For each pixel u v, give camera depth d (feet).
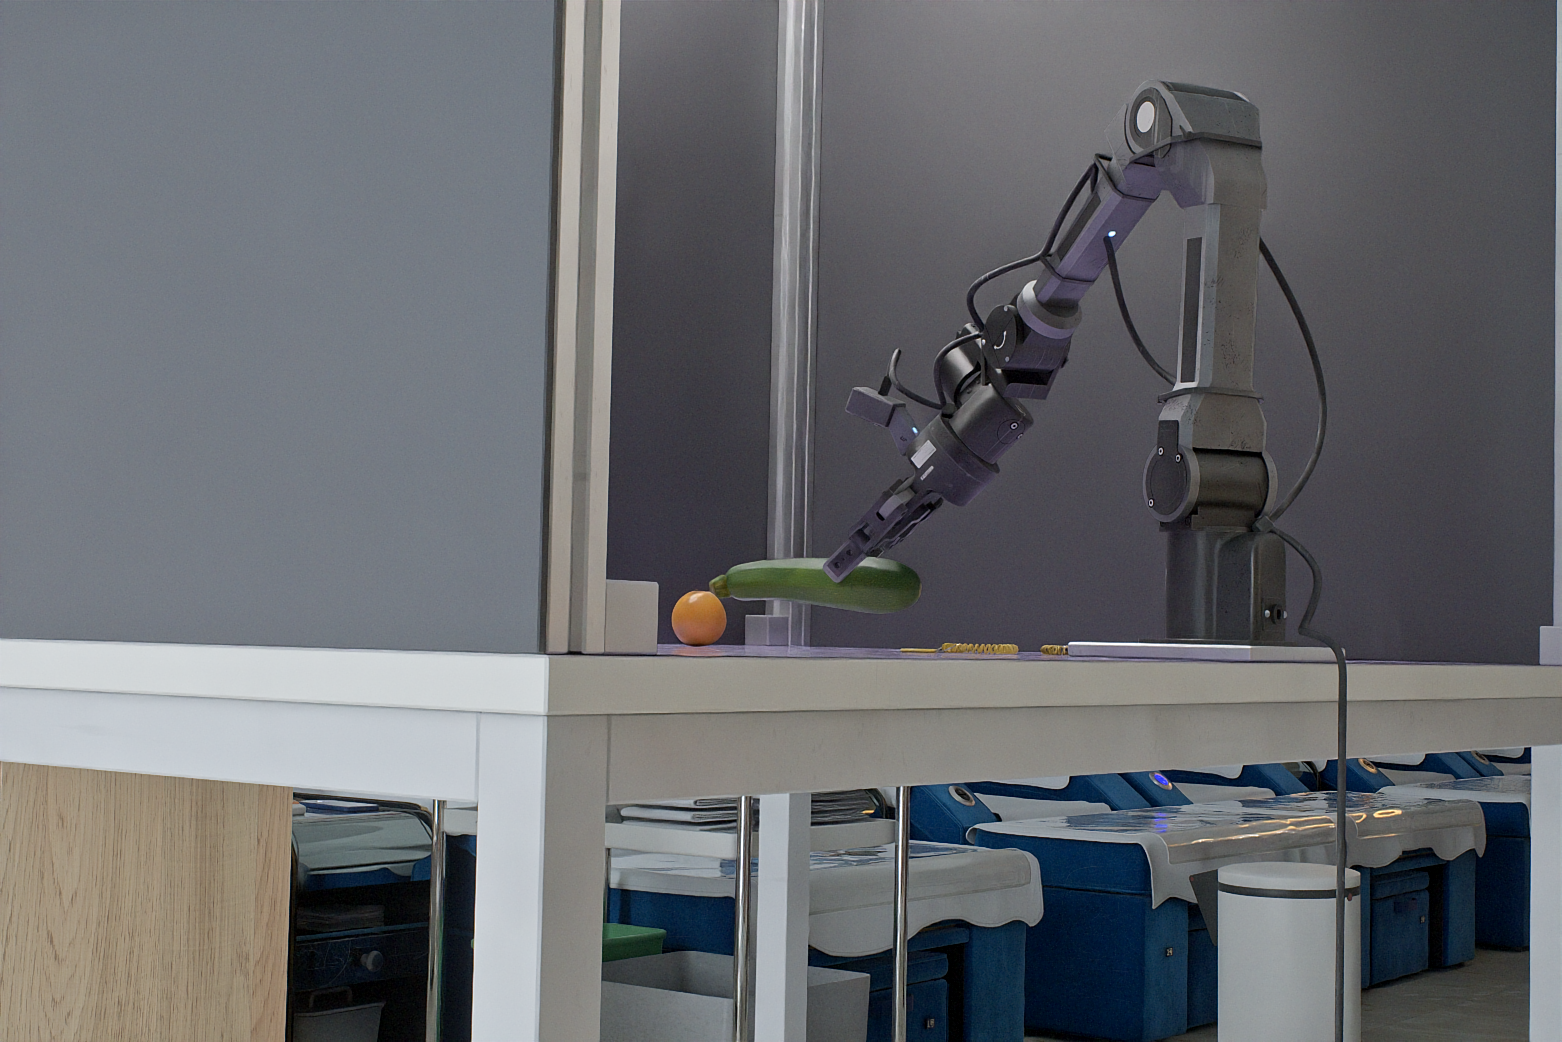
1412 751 6.087
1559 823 7.067
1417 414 7.608
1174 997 15.976
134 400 4.166
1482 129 7.519
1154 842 15.755
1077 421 8.420
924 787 16.851
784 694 3.968
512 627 3.538
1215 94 5.864
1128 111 5.930
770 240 9.177
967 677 4.405
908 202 8.946
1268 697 5.377
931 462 6.642
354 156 3.823
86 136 4.299
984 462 6.675
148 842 7.735
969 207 8.766
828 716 4.118
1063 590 8.421
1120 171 6.062
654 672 3.708
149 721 4.176
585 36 3.643
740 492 9.012
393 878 12.970
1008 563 8.575
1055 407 8.482
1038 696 4.601
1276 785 20.913
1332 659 5.734
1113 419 8.327
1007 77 8.688
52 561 4.298
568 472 3.559
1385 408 7.679
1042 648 6.356
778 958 8.928
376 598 3.734
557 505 3.539
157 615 4.091
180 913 7.835
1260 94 8.026
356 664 3.786
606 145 3.635
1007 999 14.282
